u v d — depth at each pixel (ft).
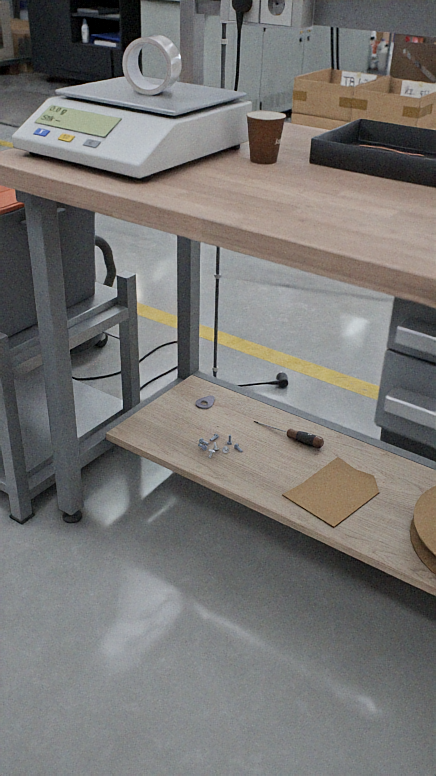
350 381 7.922
